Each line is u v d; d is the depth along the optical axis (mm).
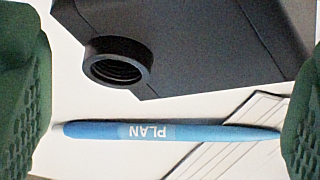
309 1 190
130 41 182
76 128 394
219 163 417
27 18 124
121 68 197
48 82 133
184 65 191
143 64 182
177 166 438
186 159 423
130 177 476
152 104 368
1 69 120
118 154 440
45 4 293
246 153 397
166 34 178
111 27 178
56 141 432
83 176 486
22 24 122
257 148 389
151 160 442
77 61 335
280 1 165
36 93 128
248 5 162
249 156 400
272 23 168
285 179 426
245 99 350
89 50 183
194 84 201
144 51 184
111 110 381
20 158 117
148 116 383
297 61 183
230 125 370
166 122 387
